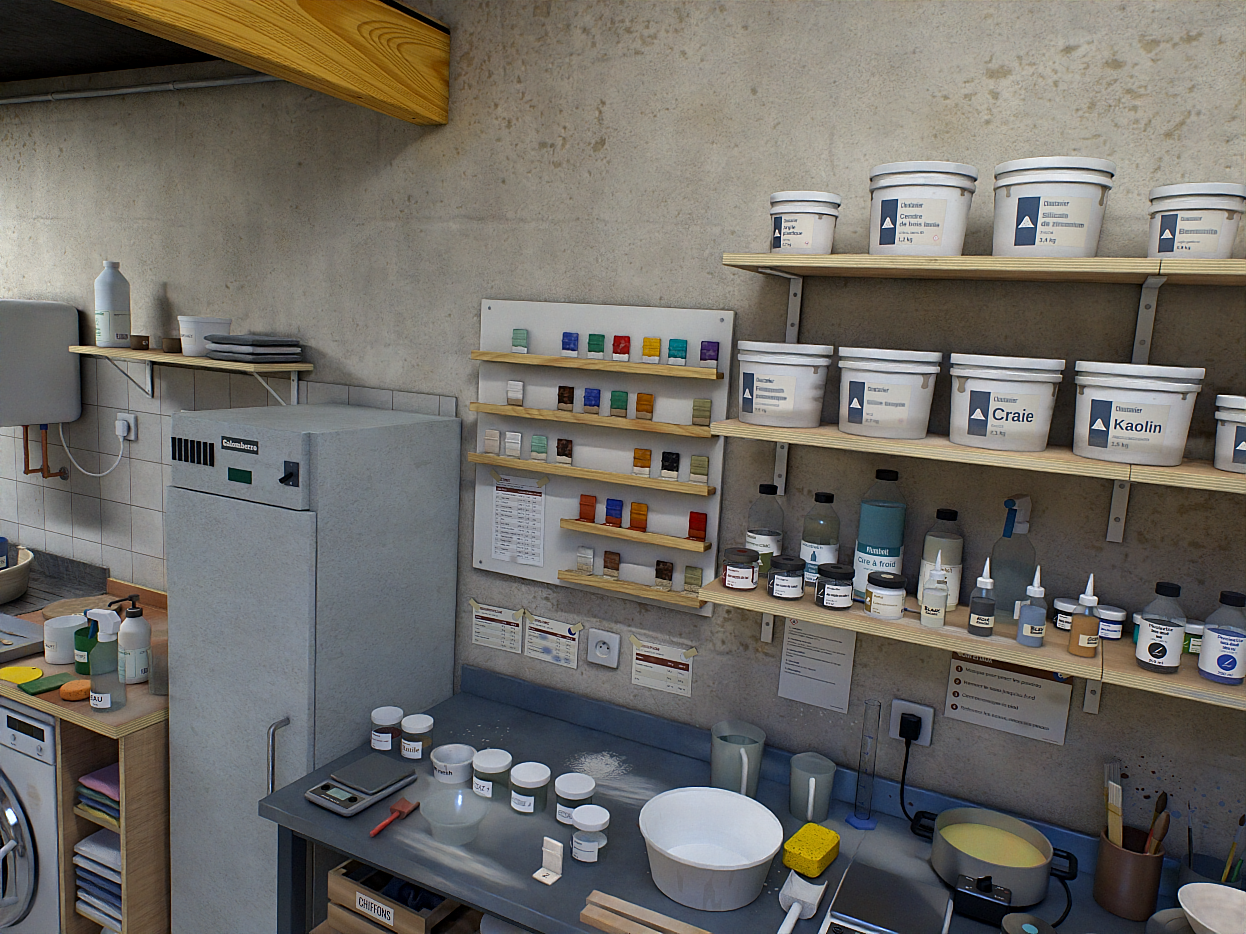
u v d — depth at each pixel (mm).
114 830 2149
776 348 1642
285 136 2416
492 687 2273
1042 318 1633
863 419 1596
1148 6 1515
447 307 2235
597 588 2101
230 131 2508
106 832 2259
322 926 1864
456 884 1550
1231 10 1466
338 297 2391
